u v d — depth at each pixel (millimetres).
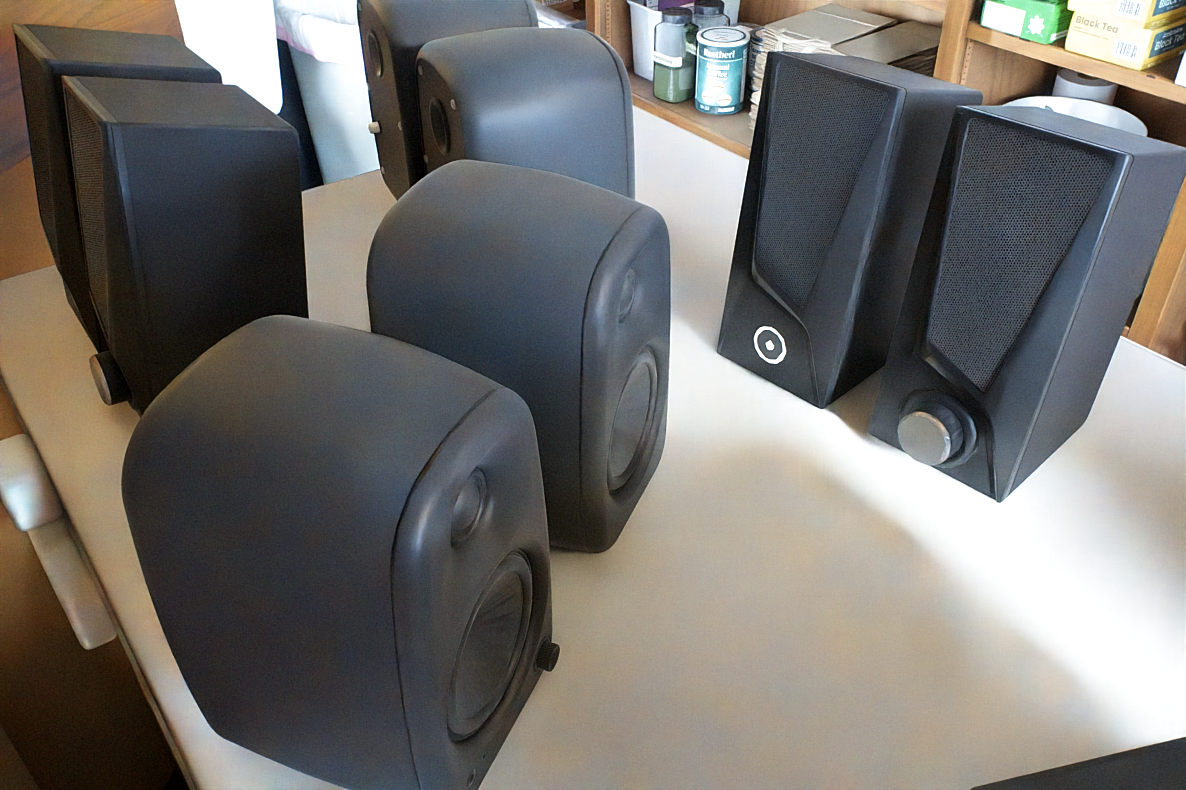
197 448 336
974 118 493
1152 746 246
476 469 362
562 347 440
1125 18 1746
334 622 337
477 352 452
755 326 631
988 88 2164
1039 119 506
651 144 935
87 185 550
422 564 323
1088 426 603
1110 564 515
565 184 476
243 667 368
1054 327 493
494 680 423
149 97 549
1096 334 533
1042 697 453
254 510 326
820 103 549
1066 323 491
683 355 667
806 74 551
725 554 525
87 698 1100
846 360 606
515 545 392
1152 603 495
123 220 525
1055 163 470
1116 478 566
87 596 674
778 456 586
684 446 594
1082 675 462
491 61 611
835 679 463
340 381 352
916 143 551
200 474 333
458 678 402
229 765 433
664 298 507
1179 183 520
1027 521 541
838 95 540
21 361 674
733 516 547
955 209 511
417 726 358
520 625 432
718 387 639
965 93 566
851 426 606
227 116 548
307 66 2187
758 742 437
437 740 366
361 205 847
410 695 349
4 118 840
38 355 679
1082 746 433
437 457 330
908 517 545
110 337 571
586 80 625
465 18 725
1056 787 235
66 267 646
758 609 496
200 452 335
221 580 344
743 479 571
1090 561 517
